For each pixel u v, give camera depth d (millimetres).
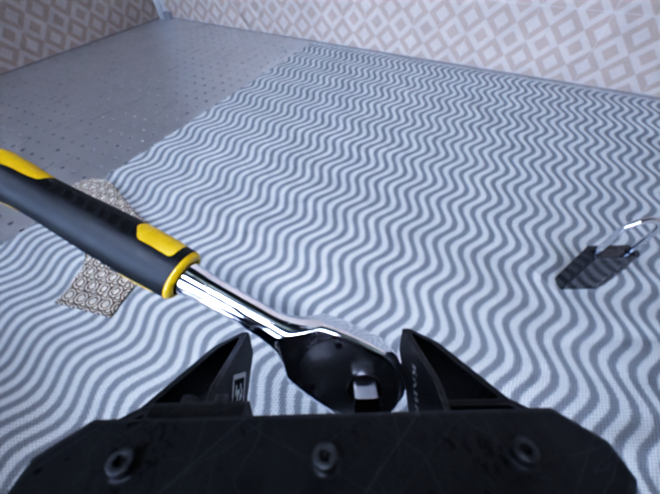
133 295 303
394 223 359
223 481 54
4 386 250
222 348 121
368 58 683
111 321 285
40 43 694
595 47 537
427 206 377
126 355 265
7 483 209
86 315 289
